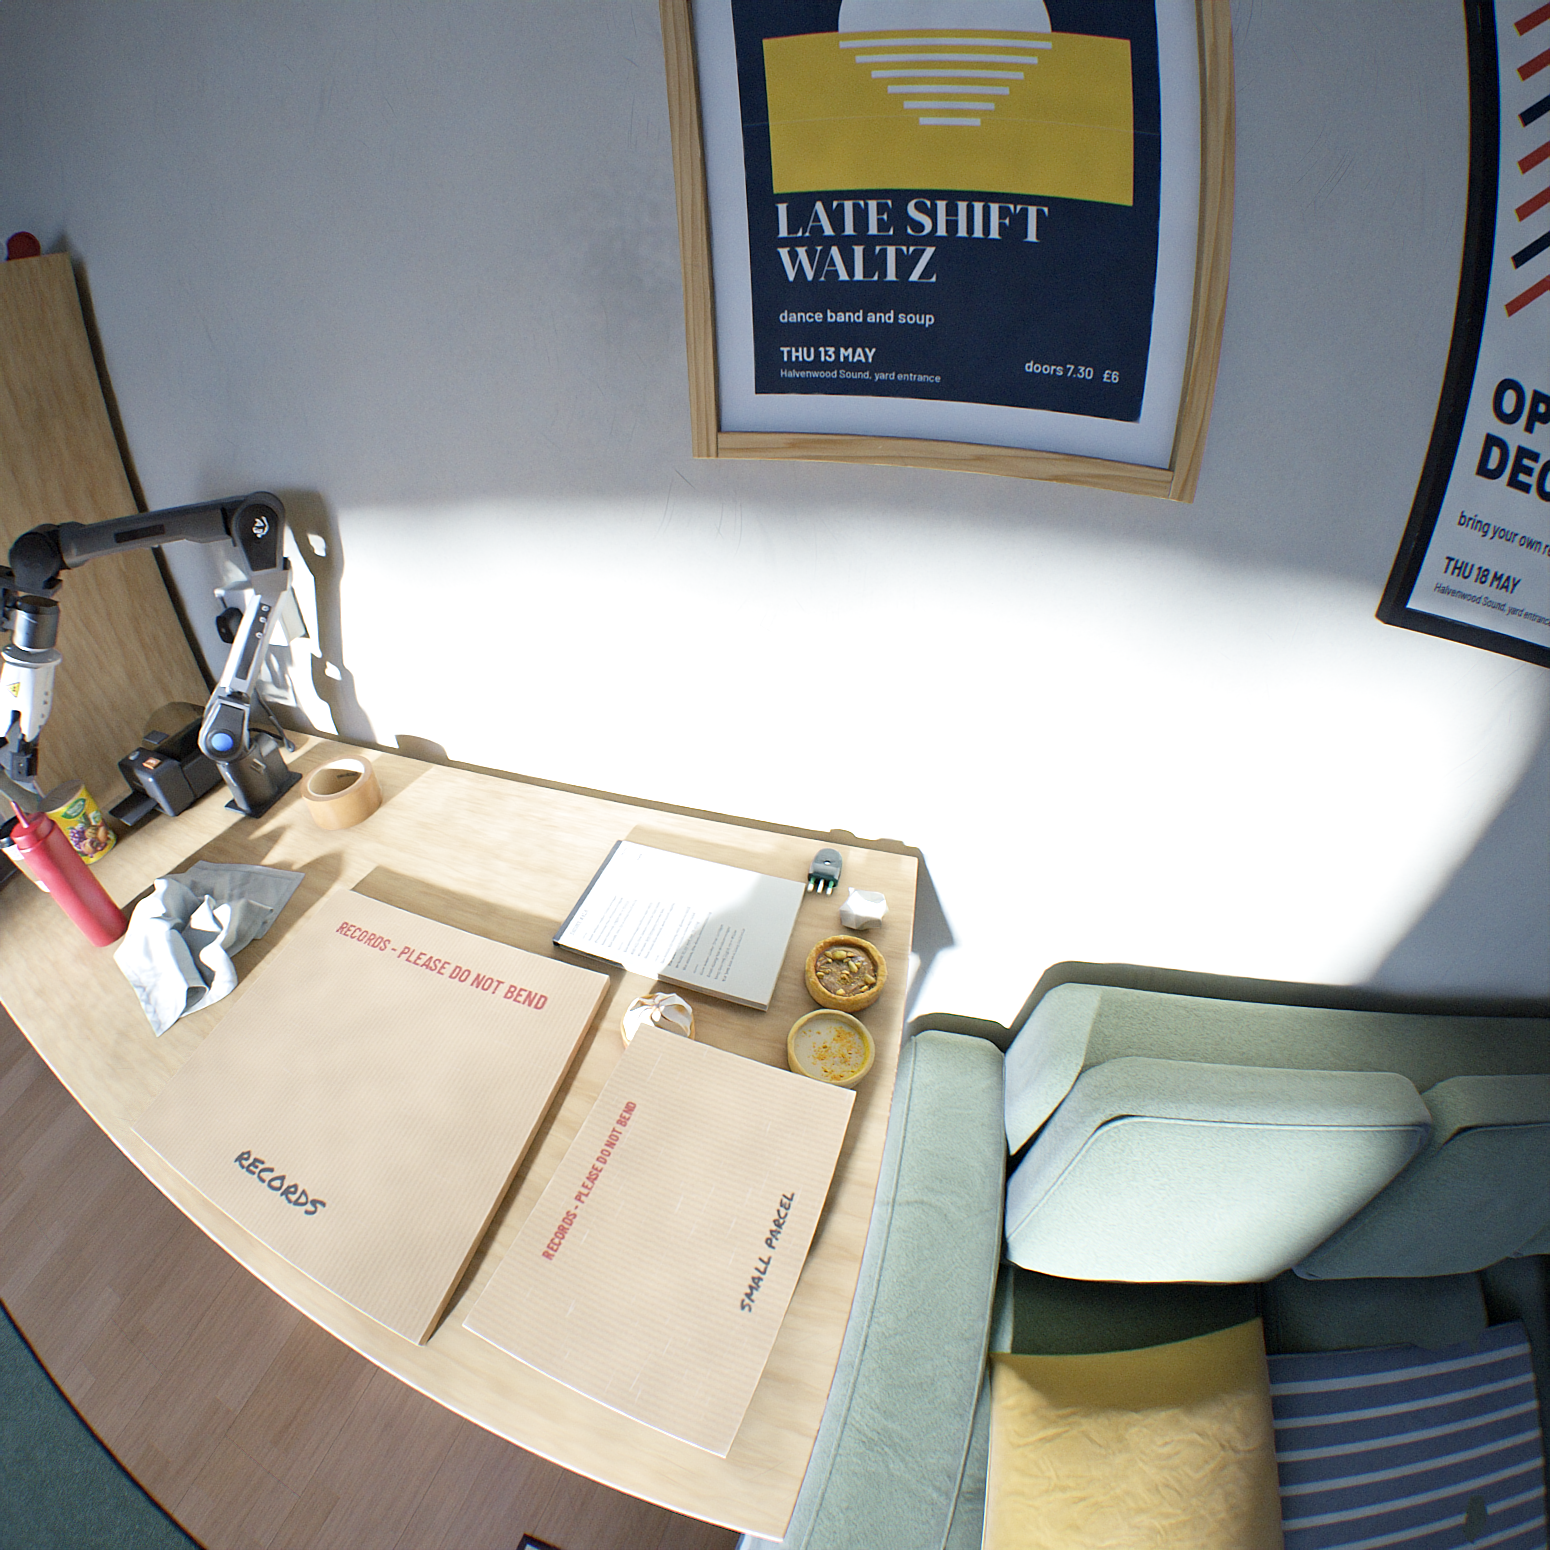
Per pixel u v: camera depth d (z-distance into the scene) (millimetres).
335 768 796
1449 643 299
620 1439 240
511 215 446
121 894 656
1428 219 167
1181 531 386
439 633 747
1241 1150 380
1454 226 157
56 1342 666
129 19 379
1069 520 424
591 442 545
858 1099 424
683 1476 219
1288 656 387
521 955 557
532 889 646
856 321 400
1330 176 196
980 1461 387
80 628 775
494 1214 369
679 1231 301
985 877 639
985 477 435
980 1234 516
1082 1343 467
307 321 569
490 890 648
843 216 359
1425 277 191
